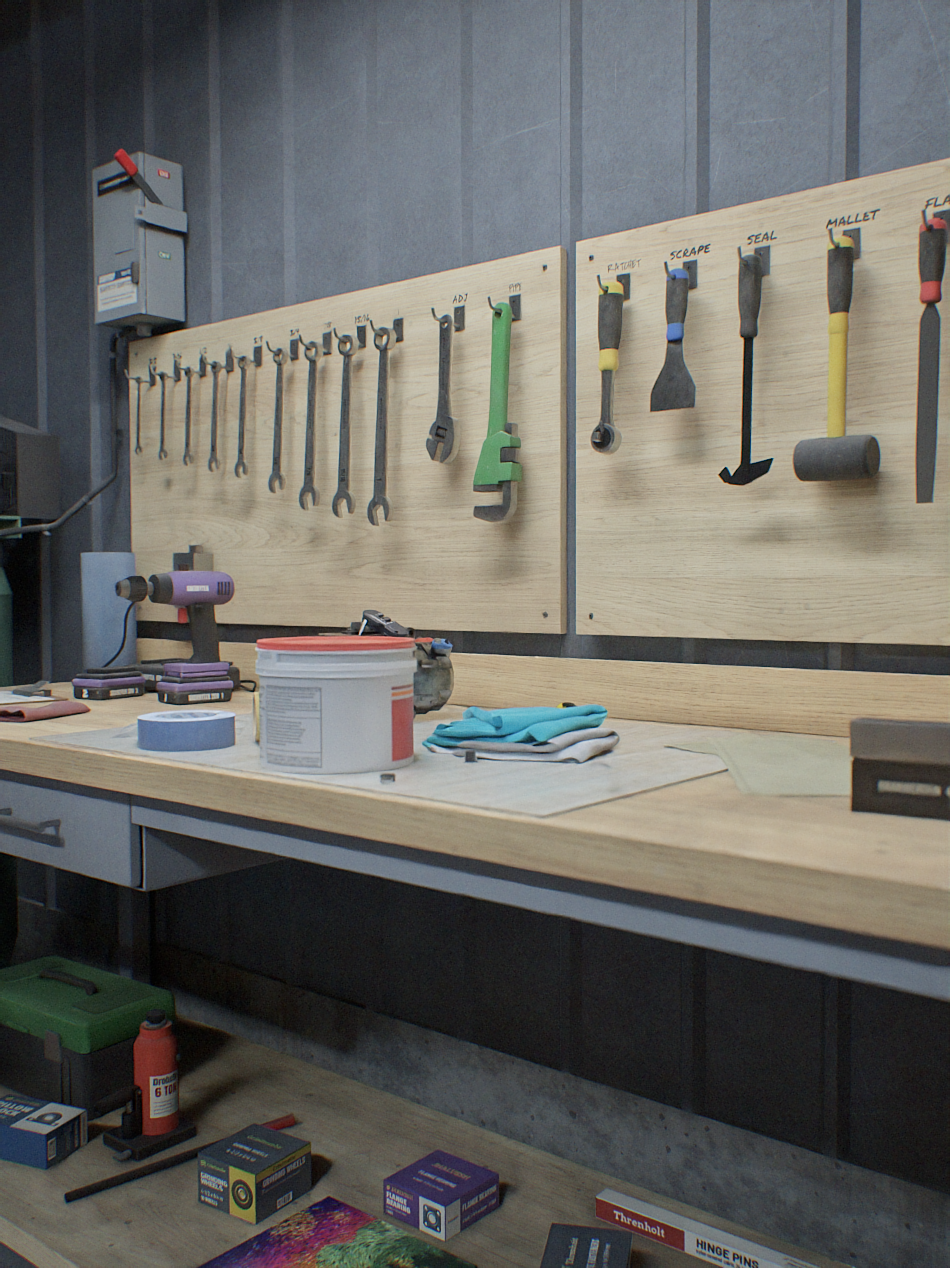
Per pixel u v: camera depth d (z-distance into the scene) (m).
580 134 1.910
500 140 2.017
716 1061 1.811
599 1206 1.763
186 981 2.631
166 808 1.480
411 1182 1.770
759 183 1.719
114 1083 2.124
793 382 1.655
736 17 1.734
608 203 1.884
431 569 2.097
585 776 1.290
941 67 1.552
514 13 1.989
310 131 2.312
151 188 2.482
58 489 2.700
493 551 2.006
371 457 2.181
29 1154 1.929
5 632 2.697
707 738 1.580
